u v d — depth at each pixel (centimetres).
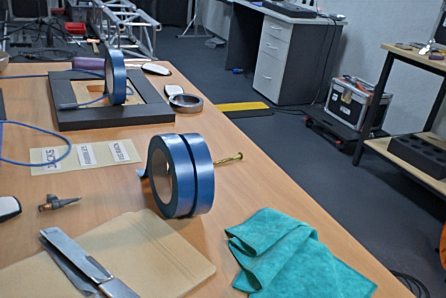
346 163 255.0
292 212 50.1
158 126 67.9
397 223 202.3
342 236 46.9
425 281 167.1
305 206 51.6
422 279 168.0
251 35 402.7
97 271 36.2
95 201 47.4
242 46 404.5
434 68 194.6
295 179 229.6
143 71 93.8
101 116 64.7
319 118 286.8
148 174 49.3
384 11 296.1
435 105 259.8
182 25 590.2
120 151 58.4
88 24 342.7
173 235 42.8
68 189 48.9
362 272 41.9
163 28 557.9
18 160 53.4
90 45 289.8
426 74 270.2
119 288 34.7
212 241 43.5
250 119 301.3
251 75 404.4
